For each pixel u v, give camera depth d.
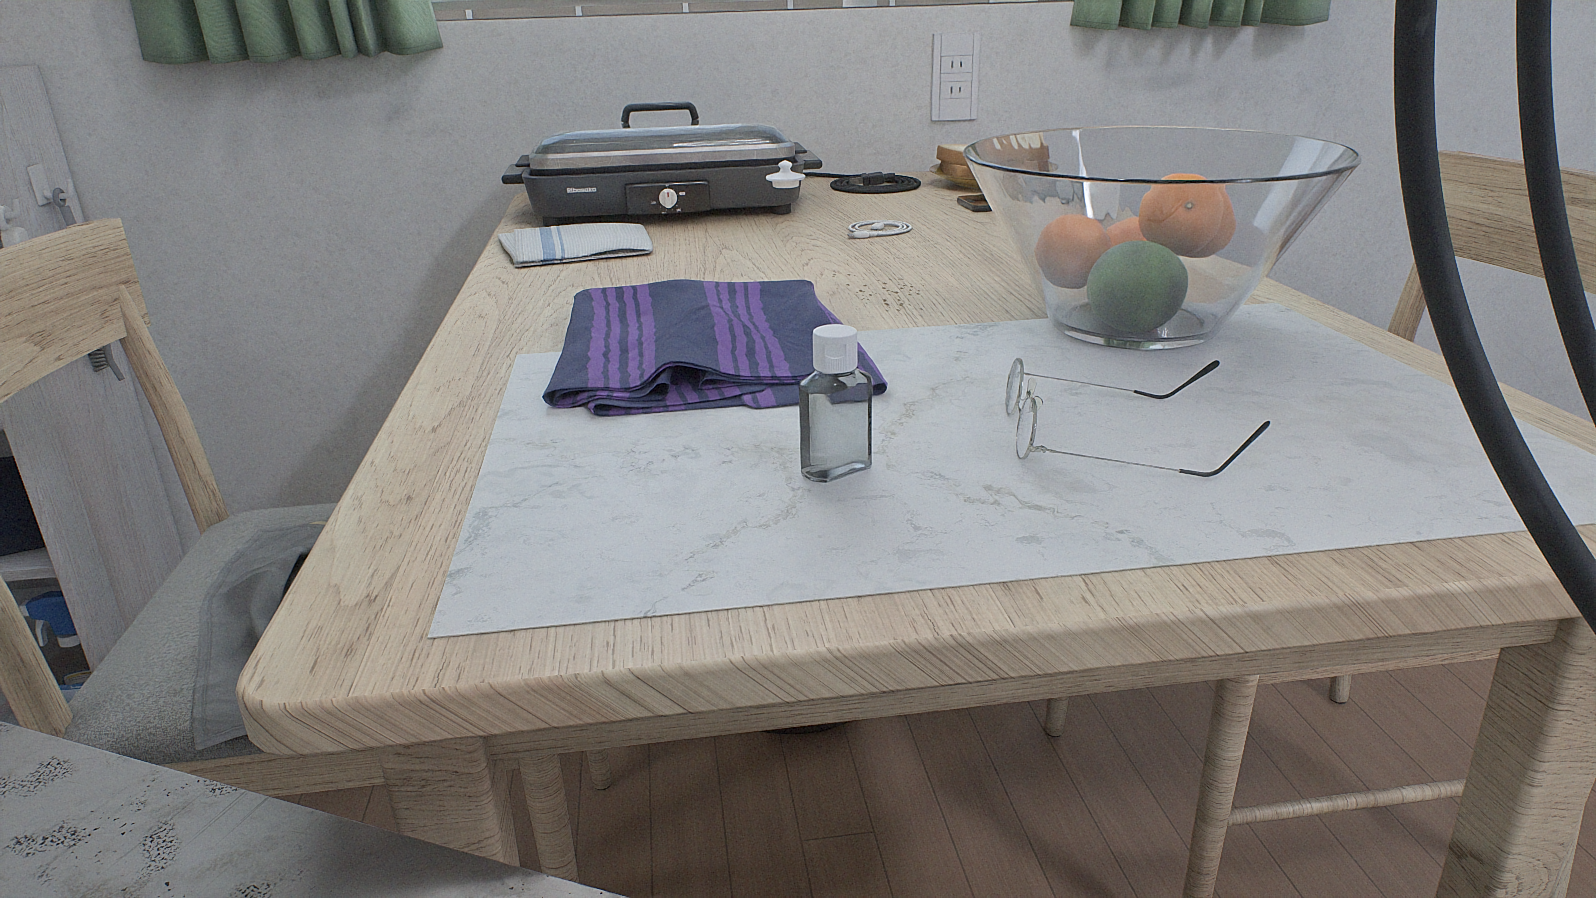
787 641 0.449
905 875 1.228
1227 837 1.268
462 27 1.416
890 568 0.501
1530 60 0.139
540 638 0.456
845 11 1.475
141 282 1.489
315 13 1.331
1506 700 0.614
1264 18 1.540
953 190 1.414
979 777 1.375
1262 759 1.393
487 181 1.499
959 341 0.815
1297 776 1.361
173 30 1.304
